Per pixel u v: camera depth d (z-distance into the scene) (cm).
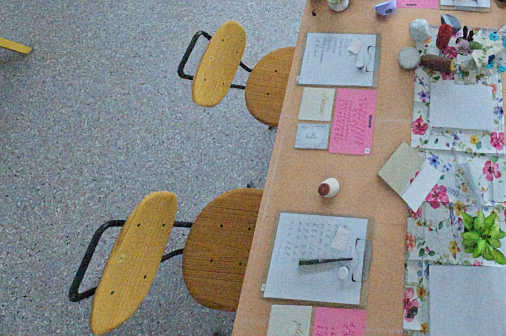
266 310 99.1
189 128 195.4
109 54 217.1
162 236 117.4
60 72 211.4
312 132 122.8
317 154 119.4
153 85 207.4
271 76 163.6
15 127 195.6
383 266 104.1
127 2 235.4
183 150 189.7
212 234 132.0
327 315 98.5
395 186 113.5
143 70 212.0
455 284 101.3
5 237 170.2
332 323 97.6
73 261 165.6
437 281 101.5
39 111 200.0
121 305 102.2
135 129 195.1
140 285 108.9
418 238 107.4
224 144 191.2
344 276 99.6
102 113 199.4
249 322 97.9
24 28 225.9
